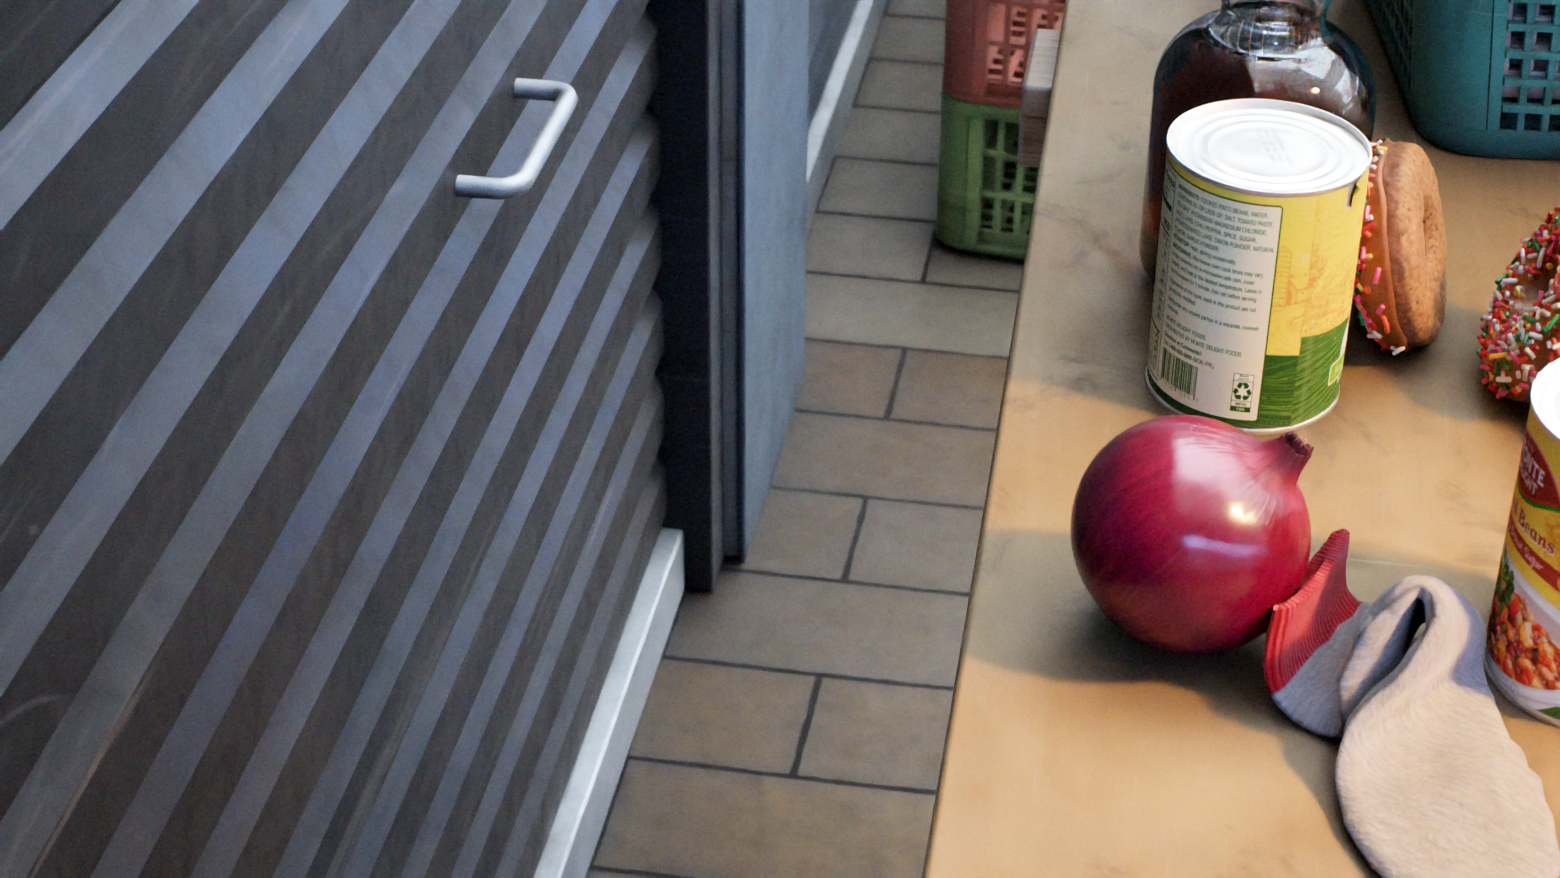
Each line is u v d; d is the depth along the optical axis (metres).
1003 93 2.500
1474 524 0.936
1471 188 1.151
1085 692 0.856
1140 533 0.828
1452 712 0.837
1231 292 0.952
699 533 2.110
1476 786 0.801
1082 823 0.803
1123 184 1.147
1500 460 0.971
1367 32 1.286
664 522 2.110
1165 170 0.965
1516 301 1.006
